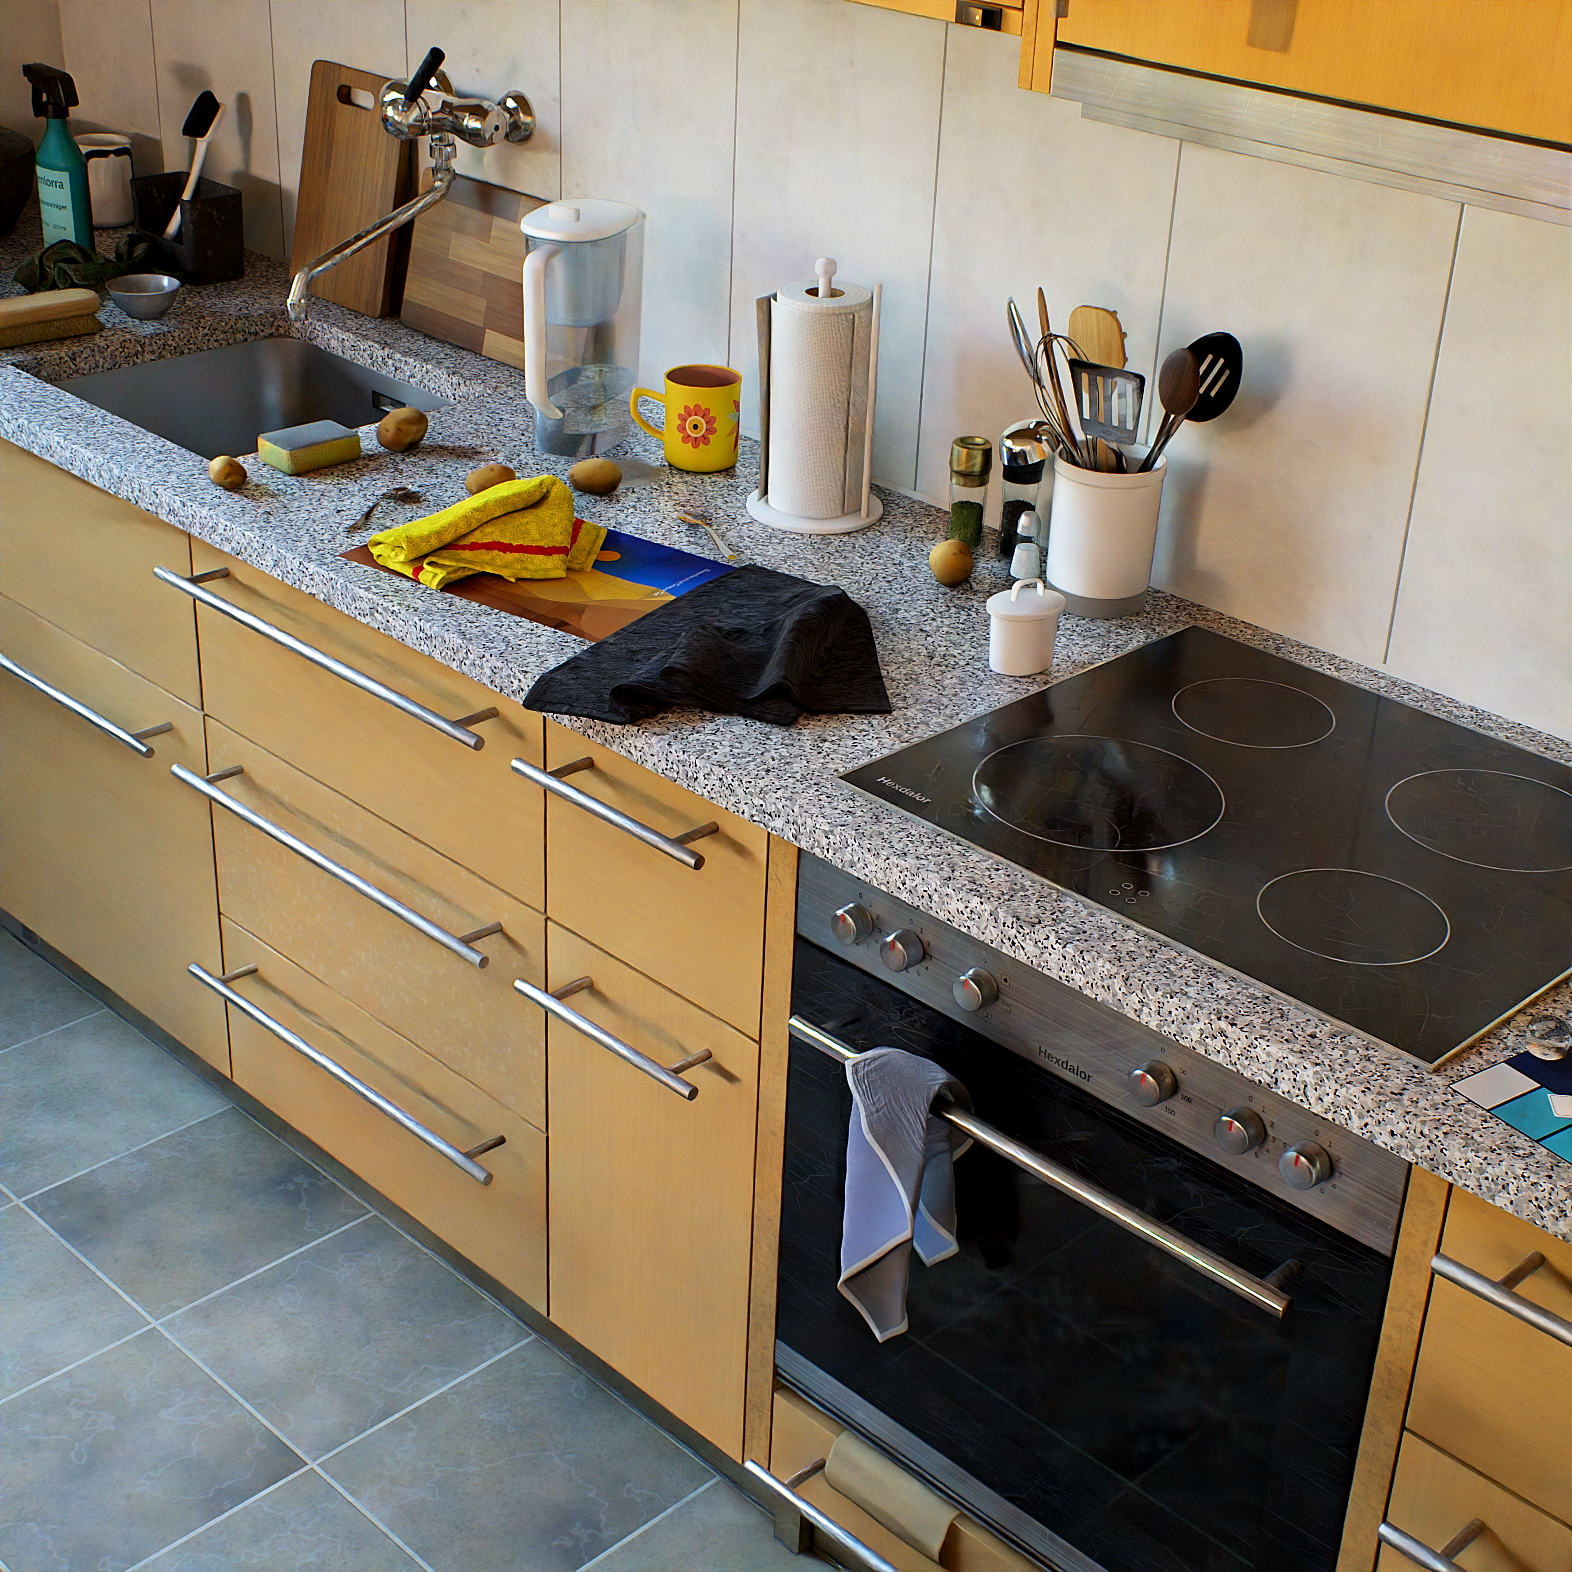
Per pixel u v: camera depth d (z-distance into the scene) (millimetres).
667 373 2677
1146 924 1823
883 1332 2041
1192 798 2012
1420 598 2223
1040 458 2290
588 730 2153
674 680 2138
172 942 2946
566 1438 2593
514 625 2289
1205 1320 2252
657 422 2833
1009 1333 2181
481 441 2749
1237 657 2276
